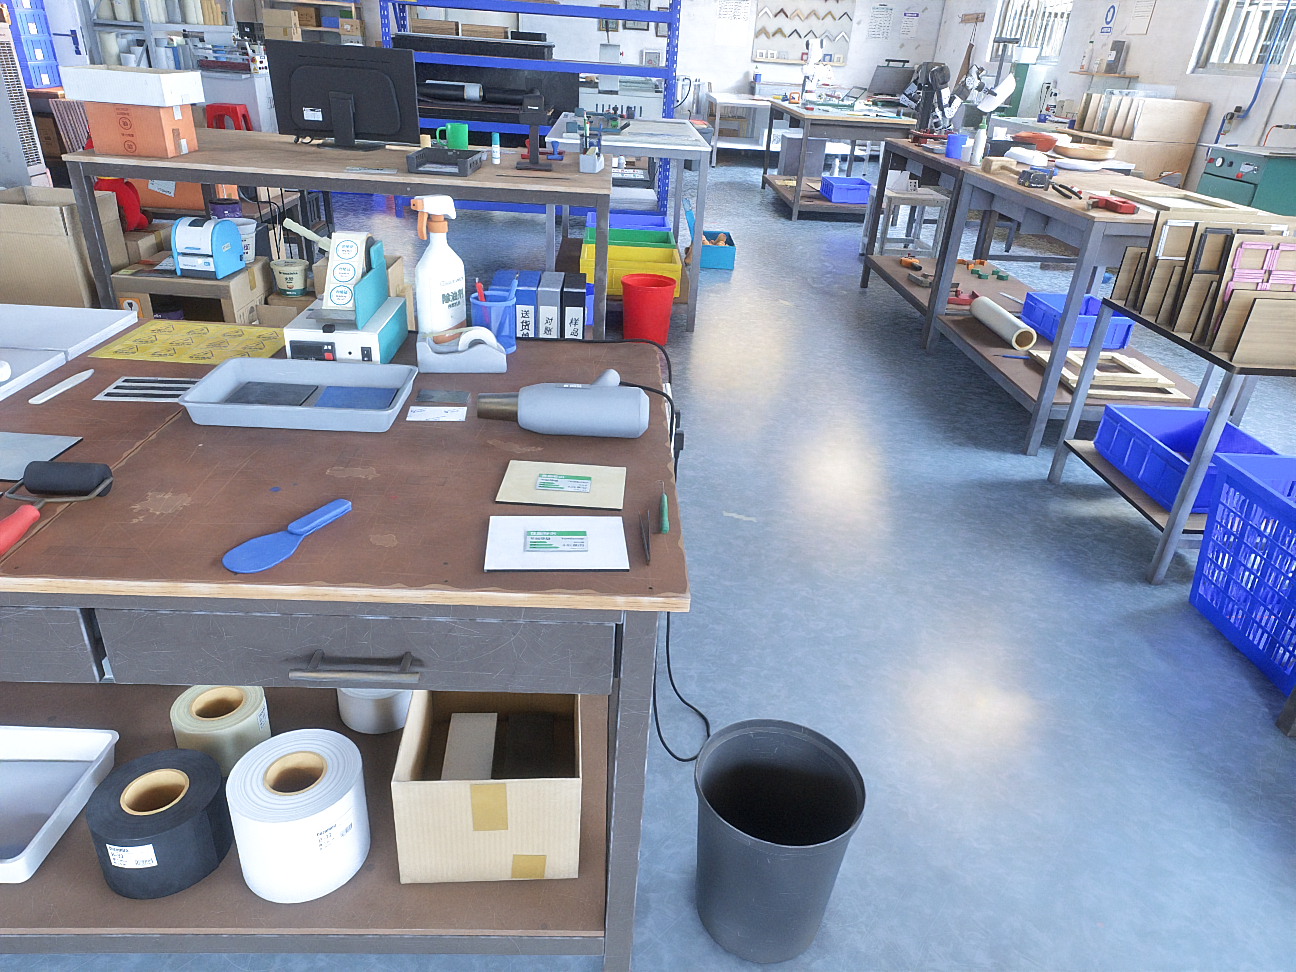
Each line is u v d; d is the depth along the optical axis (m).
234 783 1.231
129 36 8.545
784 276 5.547
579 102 6.951
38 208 2.627
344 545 0.992
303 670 0.966
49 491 1.040
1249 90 5.811
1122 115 6.443
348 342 1.436
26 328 1.519
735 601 2.269
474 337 1.503
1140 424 2.821
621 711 1.050
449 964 1.350
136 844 1.193
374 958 1.352
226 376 1.367
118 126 2.601
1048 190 3.343
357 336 1.432
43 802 1.370
